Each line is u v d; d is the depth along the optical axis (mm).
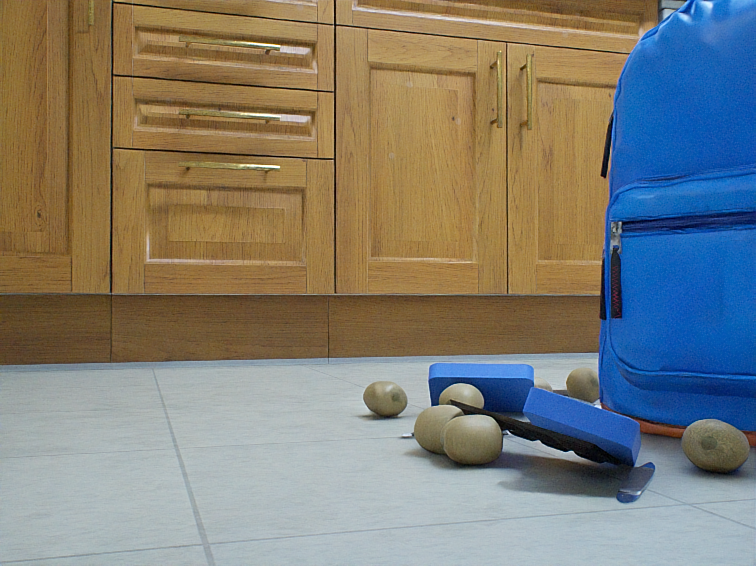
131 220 1608
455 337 1868
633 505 524
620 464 657
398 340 1829
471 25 1829
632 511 509
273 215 1691
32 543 443
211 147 1657
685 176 762
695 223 729
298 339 1763
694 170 771
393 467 645
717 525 477
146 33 1633
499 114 1795
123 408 1017
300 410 993
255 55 1690
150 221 1626
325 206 1722
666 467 646
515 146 1852
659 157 790
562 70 1892
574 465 653
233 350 1723
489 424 647
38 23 1570
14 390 1238
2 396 1157
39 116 1566
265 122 1687
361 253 1742
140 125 1626
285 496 548
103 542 444
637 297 762
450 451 643
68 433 821
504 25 1852
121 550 430
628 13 1952
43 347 1617
